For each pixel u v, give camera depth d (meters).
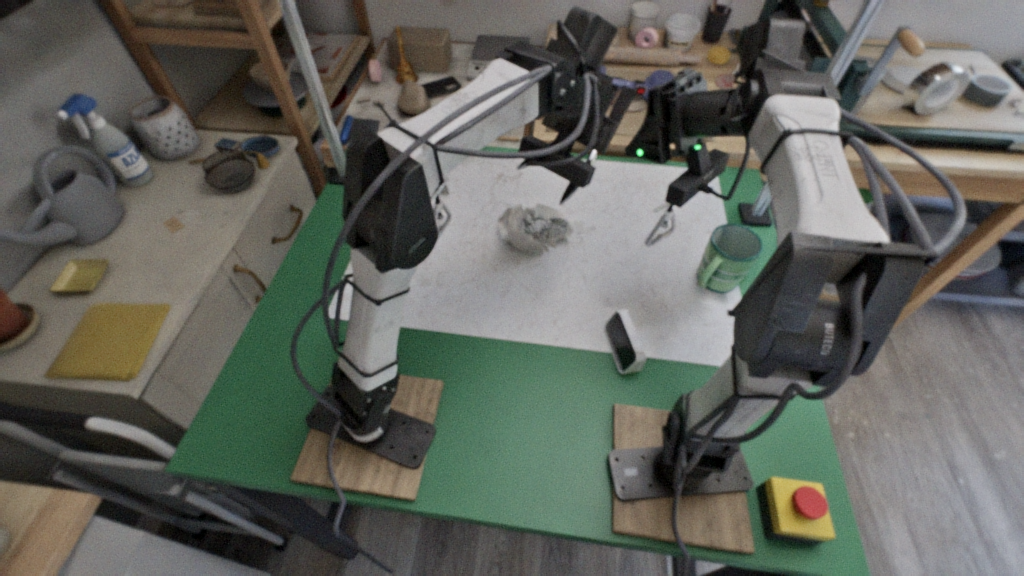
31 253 1.075
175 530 1.507
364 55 1.946
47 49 1.070
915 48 0.968
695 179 0.649
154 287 1.025
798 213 0.387
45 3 1.057
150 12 1.234
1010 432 1.681
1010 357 1.863
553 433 0.759
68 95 1.125
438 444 0.749
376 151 0.477
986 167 1.235
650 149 0.676
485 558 1.454
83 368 0.898
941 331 1.937
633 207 1.072
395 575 1.429
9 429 0.931
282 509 0.980
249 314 1.244
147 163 1.283
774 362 0.402
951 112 1.309
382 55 1.773
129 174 1.194
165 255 1.081
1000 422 1.704
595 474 0.720
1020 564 1.436
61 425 0.832
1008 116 1.296
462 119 0.491
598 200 1.086
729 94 0.575
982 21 1.595
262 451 0.744
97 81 1.192
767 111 0.461
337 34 1.796
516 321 0.887
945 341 1.908
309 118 1.493
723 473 0.696
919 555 1.452
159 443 0.897
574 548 1.469
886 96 1.359
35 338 0.949
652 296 0.920
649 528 0.662
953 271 1.562
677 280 0.944
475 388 0.807
